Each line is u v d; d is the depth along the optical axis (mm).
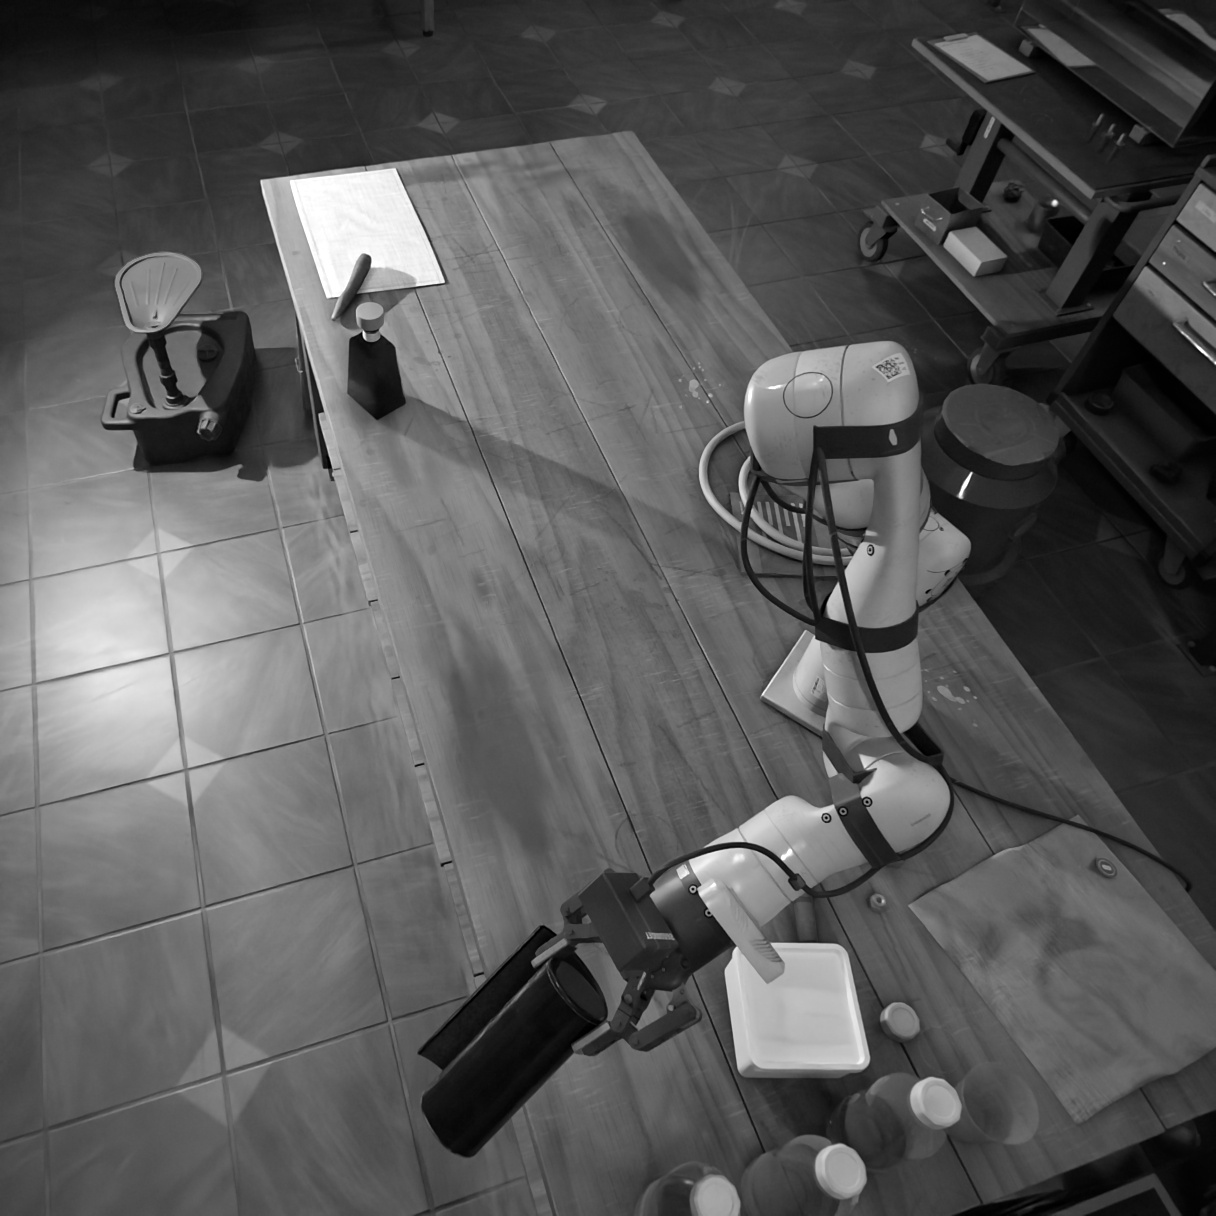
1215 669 2210
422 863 1892
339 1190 1564
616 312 1733
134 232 3096
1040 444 2078
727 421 1575
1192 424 2471
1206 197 2025
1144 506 2326
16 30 3887
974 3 4319
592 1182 935
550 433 1545
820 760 1214
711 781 1192
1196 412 2489
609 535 1422
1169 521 2275
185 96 3615
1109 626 2287
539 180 1981
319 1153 1594
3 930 1791
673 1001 787
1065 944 1085
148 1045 1683
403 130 3519
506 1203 1561
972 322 2958
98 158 3346
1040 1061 1011
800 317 2946
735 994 1003
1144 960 1069
